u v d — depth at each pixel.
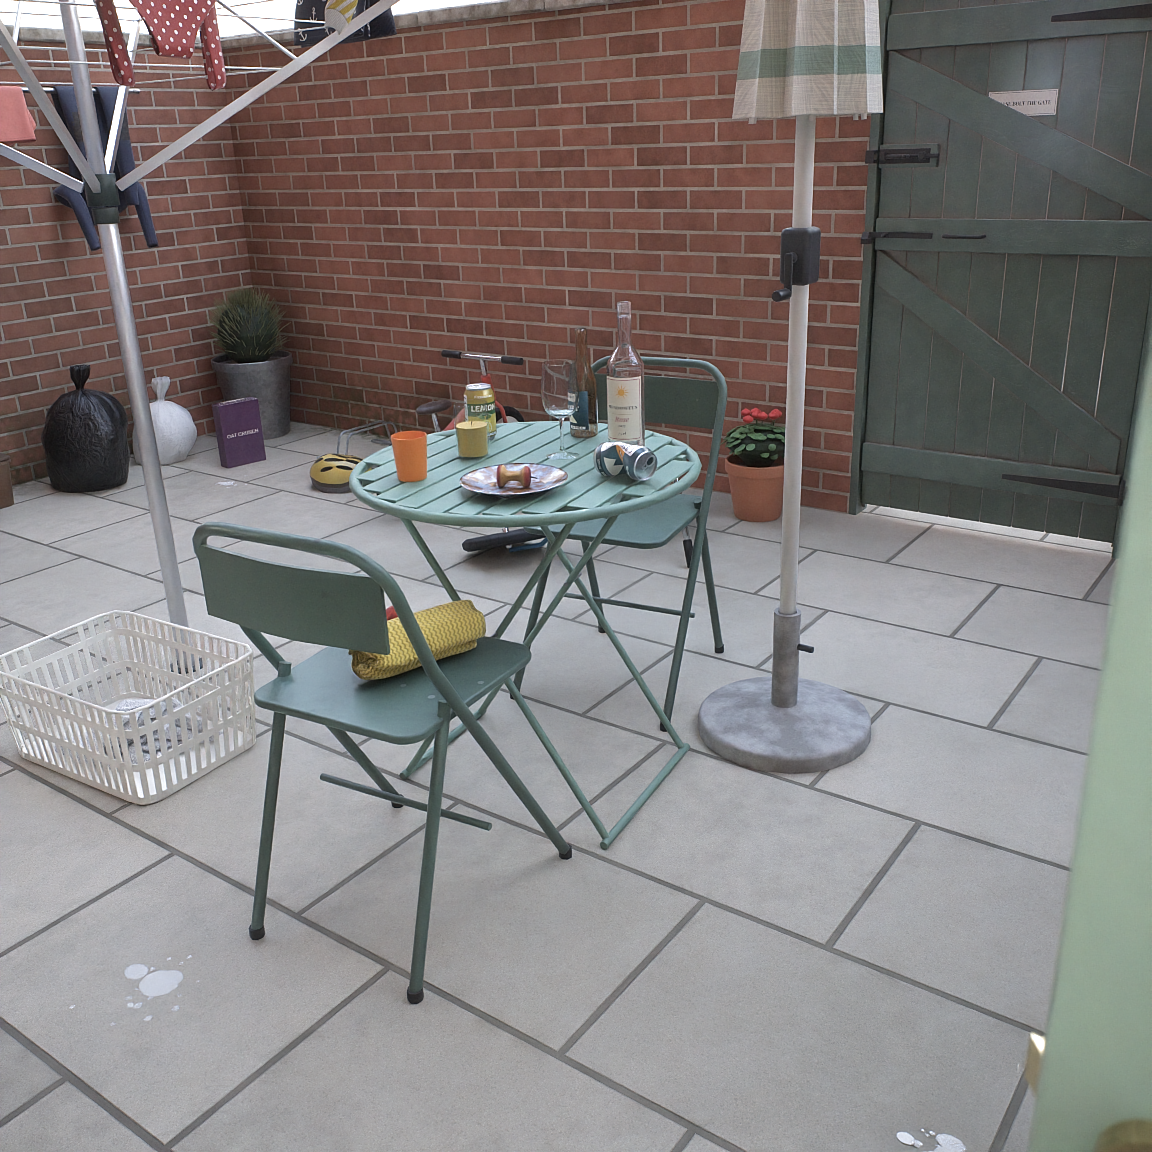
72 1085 1.688
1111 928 0.332
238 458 4.953
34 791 2.475
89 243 4.652
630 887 2.086
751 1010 1.784
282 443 5.320
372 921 2.021
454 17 4.346
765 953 1.906
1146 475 0.287
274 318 5.372
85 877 2.173
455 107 4.510
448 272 4.806
